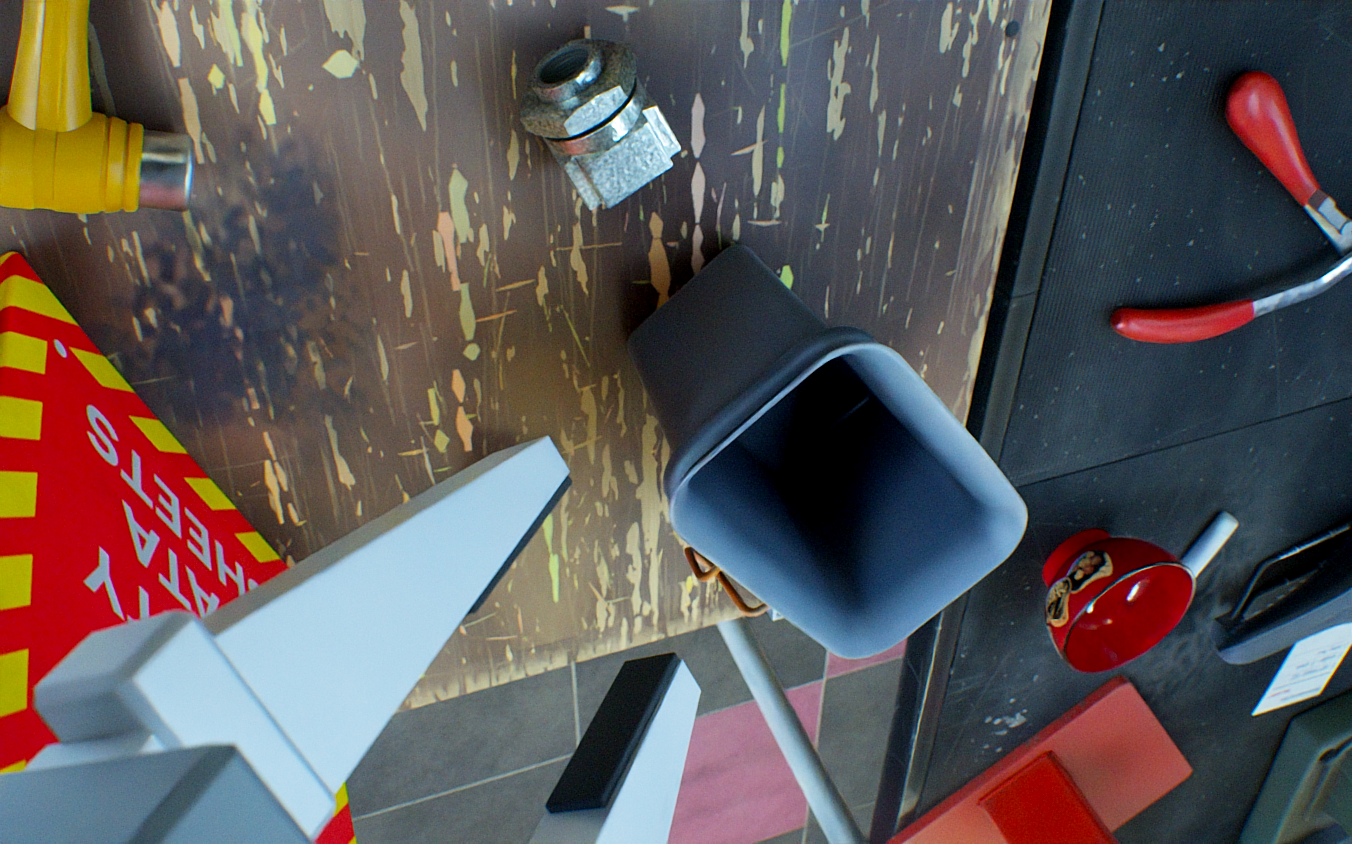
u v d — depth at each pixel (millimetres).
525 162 571
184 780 94
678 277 644
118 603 443
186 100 498
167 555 510
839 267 680
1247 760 1344
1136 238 767
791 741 1618
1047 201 721
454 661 762
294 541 659
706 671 2181
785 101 602
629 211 608
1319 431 983
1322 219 802
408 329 604
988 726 1077
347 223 558
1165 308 818
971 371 772
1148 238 771
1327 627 1053
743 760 2401
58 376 488
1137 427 888
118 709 113
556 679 2044
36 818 101
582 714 2127
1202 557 1004
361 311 588
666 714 188
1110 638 965
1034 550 936
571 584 758
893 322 721
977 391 820
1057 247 746
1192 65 696
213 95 501
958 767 1103
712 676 2197
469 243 587
